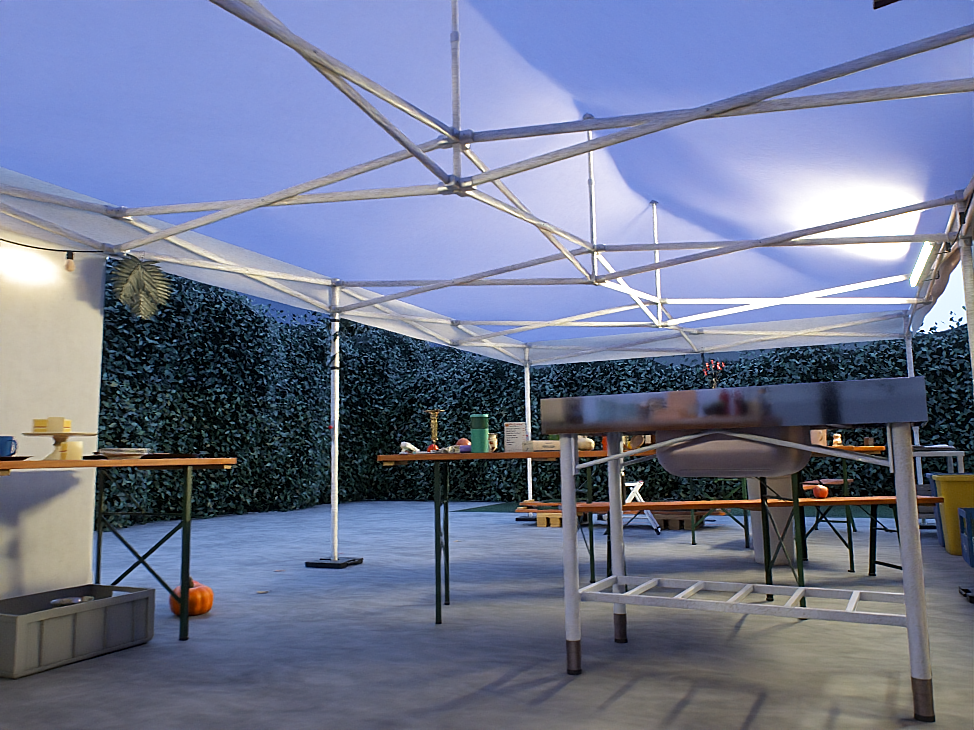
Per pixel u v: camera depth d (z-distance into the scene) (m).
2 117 3.132
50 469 3.582
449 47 3.698
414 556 5.809
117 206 3.996
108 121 3.324
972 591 3.768
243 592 4.367
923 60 2.797
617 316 8.200
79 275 3.782
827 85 3.168
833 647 2.902
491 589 4.308
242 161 3.904
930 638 3.011
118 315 9.378
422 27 3.531
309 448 11.694
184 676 2.680
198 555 6.130
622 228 6.811
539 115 4.576
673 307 7.864
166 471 9.636
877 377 10.401
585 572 4.860
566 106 4.681
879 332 7.504
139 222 4.080
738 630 3.207
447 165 4.575
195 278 4.484
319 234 4.907
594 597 2.670
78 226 3.784
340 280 5.614
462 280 5.178
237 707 2.332
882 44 2.757
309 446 11.494
